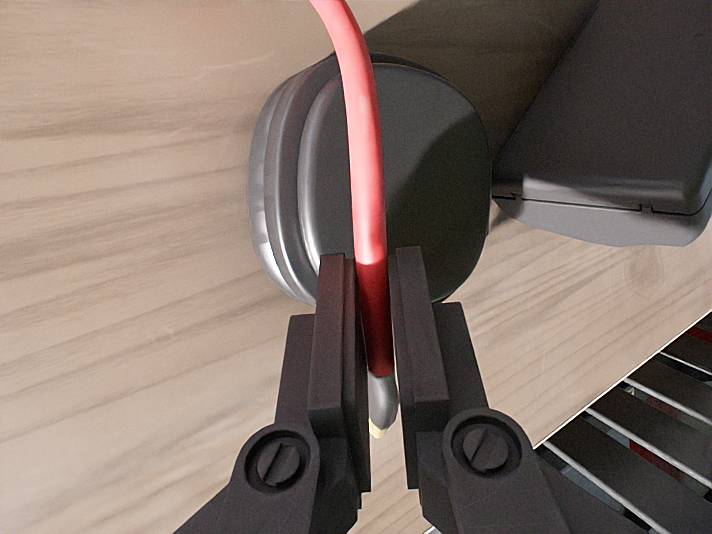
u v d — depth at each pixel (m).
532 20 0.198
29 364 0.111
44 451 0.115
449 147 0.135
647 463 0.361
